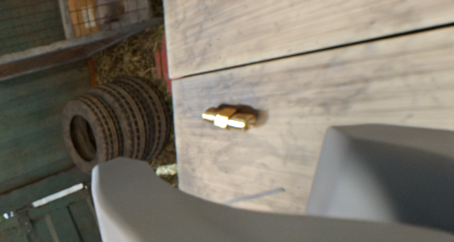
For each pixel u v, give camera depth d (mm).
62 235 1857
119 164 113
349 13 125
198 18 193
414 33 111
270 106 169
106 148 1178
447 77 107
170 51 225
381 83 123
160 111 1192
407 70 115
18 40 1498
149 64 1245
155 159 1441
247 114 179
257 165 190
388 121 125
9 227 1799
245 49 171
